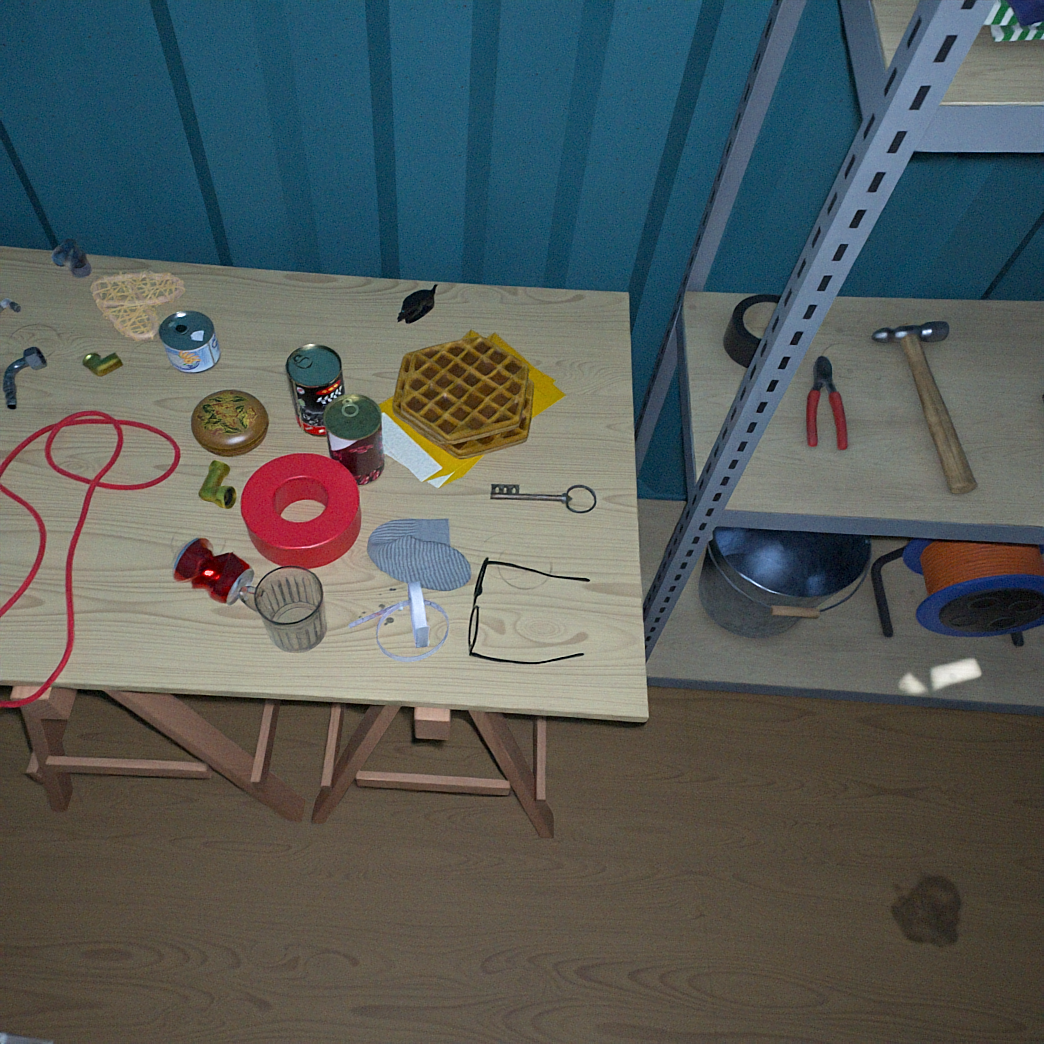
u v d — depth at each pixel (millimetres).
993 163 1351
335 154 1417
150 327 1402
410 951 1663
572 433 1329
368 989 1632
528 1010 1623
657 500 2048
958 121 810
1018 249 1485
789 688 1833
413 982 1639
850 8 914
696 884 1735
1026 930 1720
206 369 1365
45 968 1643
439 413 1277
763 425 1147
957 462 1335
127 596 1177
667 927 1696
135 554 1208
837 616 1913
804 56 1251
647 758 1852
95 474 1270
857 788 1836
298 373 1232
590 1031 1611
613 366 1395
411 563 1197
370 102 1344
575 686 1129
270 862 1733
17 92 1338
